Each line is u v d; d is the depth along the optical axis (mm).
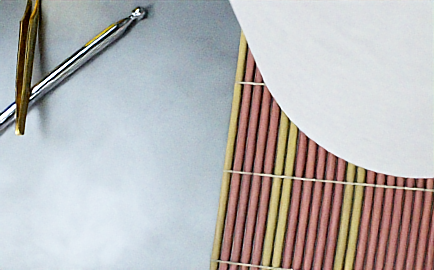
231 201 297
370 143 81
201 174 307
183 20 327
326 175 290
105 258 309
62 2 350
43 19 351
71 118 331
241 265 290
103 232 313
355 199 283
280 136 299
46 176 328
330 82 60
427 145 68
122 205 313
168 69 323
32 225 324
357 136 80
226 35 320
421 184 276
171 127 316
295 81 73
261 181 299
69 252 315
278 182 294
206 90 316
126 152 319
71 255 314
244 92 308
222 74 316
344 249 279
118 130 323
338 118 76
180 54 324
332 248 280
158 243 304
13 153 336
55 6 350
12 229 326
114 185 317
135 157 317
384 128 67
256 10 57
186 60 322
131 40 332
